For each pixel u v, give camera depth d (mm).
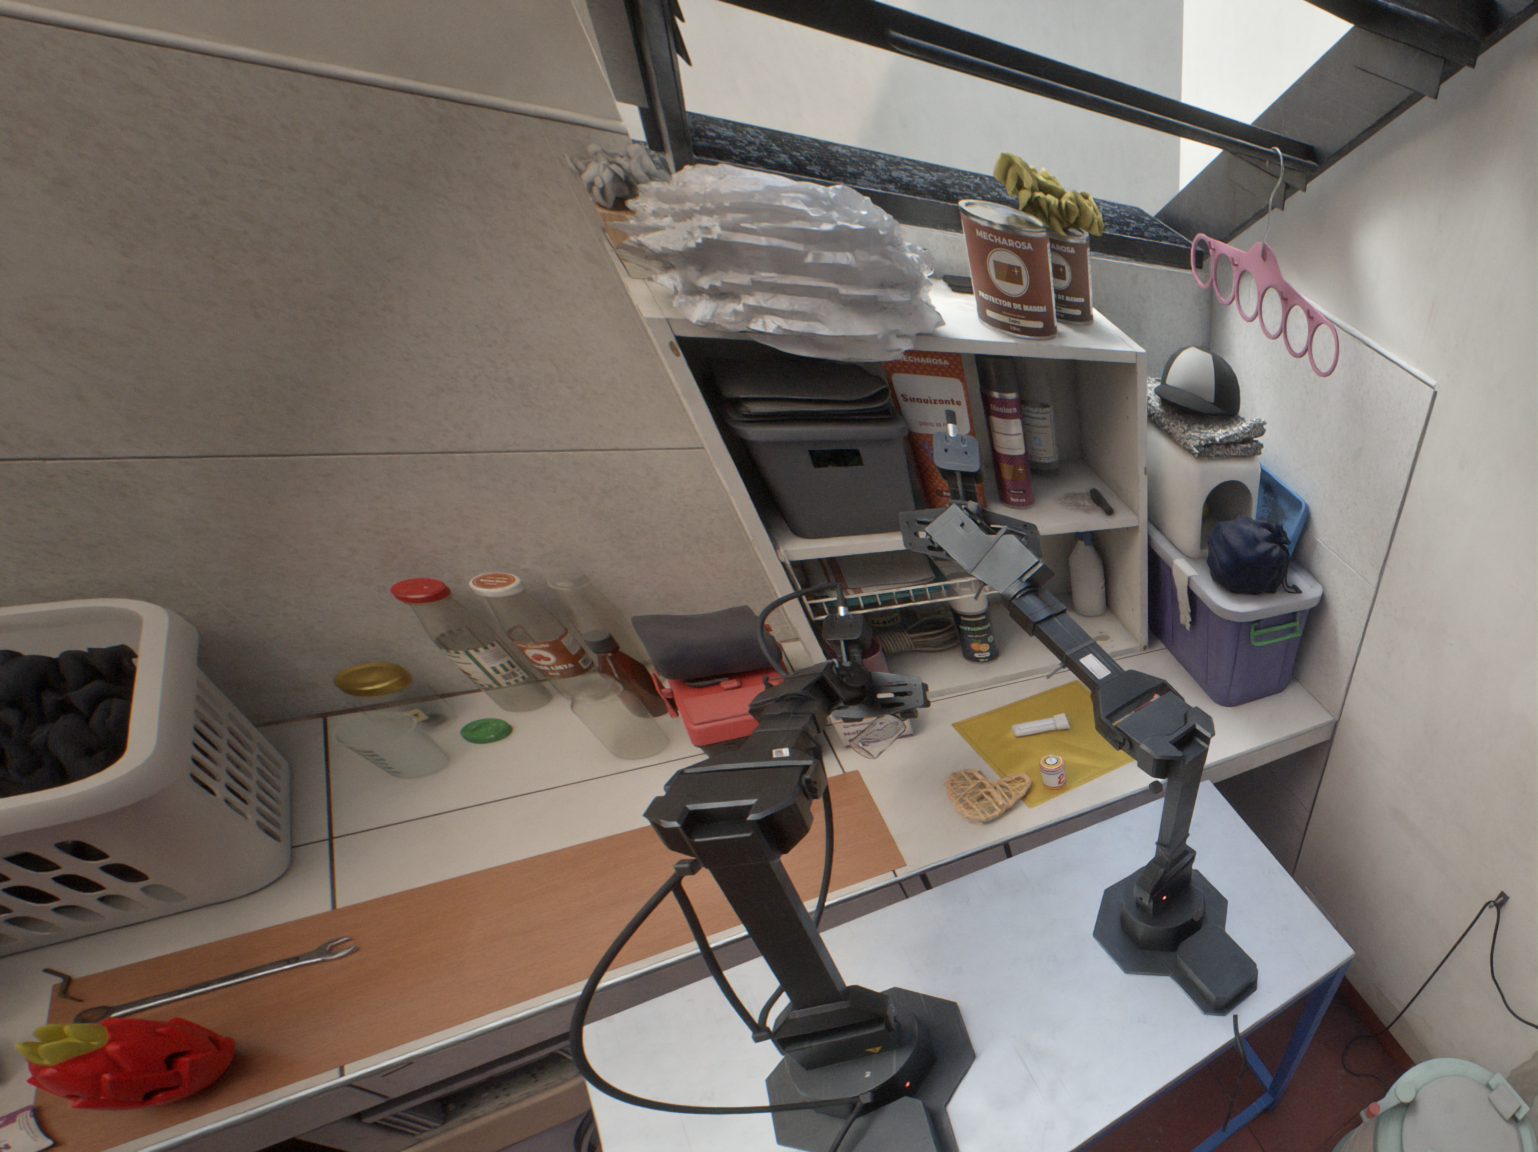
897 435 922
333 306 713
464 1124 837
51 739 651
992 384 1003
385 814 858
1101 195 1788
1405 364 1019
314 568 825
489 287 767
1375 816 1553
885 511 988
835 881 961
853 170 927
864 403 897
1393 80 825
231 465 739
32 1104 619
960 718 1222
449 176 704
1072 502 1218
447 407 805
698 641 954
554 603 988
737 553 1088
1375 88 850
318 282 698
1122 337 1065
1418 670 1257
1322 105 915
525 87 700
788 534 948
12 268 601
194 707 743
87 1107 591
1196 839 1170
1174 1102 1737
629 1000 836
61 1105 622
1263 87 1027
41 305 620
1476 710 1184
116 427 683
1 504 672
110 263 626
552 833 898
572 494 923
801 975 642
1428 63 786
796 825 571
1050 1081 854
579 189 760
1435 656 1209
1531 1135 1344
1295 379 1207
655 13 580
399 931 780
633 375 883
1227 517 1408
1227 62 1060
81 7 553
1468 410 969
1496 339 897
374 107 655
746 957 907
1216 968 964
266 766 850
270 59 609
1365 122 878
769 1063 783
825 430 865
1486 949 1429
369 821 847
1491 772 1215
